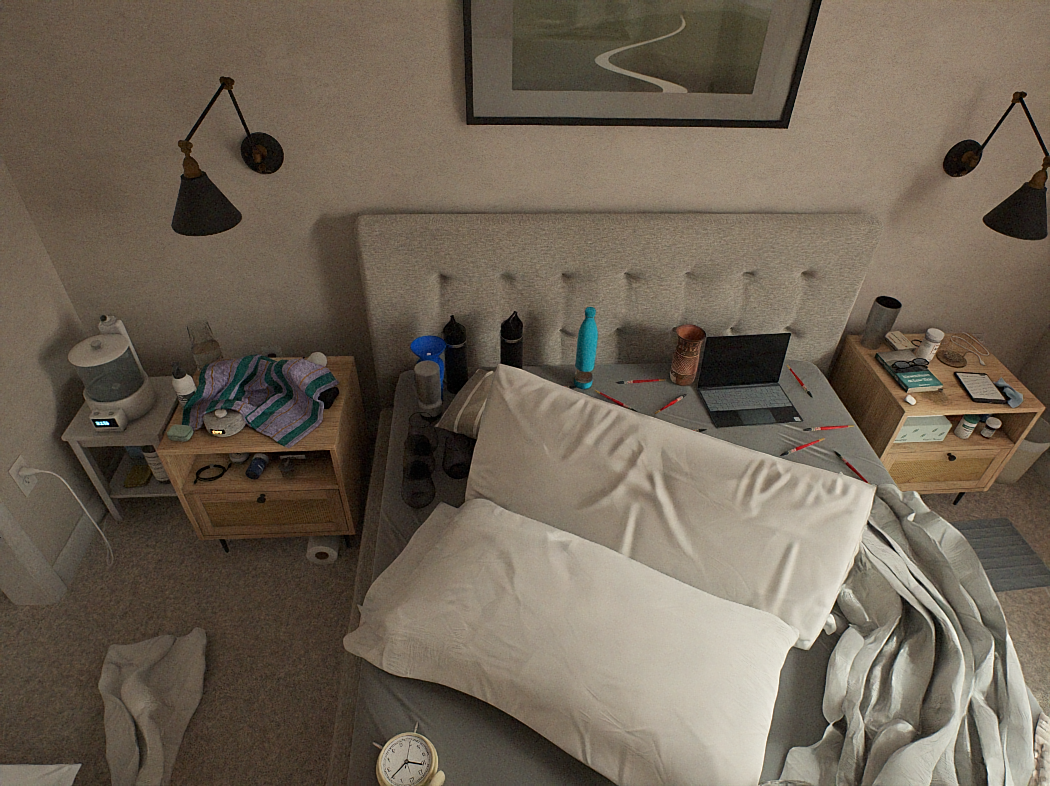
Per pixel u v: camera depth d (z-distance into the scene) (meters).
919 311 2.459
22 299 1.919
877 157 2.048
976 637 1.476
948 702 1.320
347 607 2.057
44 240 2.011
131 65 1.717
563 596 1.367
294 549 2.218
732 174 2.051
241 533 2.083
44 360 2.014
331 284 2.195
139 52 1.698
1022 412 2.167
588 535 1.566
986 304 2.462
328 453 2.042
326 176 1.957
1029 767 1.285
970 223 2.227
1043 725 1.362
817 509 1.398
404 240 1.972
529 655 1.295
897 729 1.278
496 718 1.357
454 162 1.960
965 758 1.280
